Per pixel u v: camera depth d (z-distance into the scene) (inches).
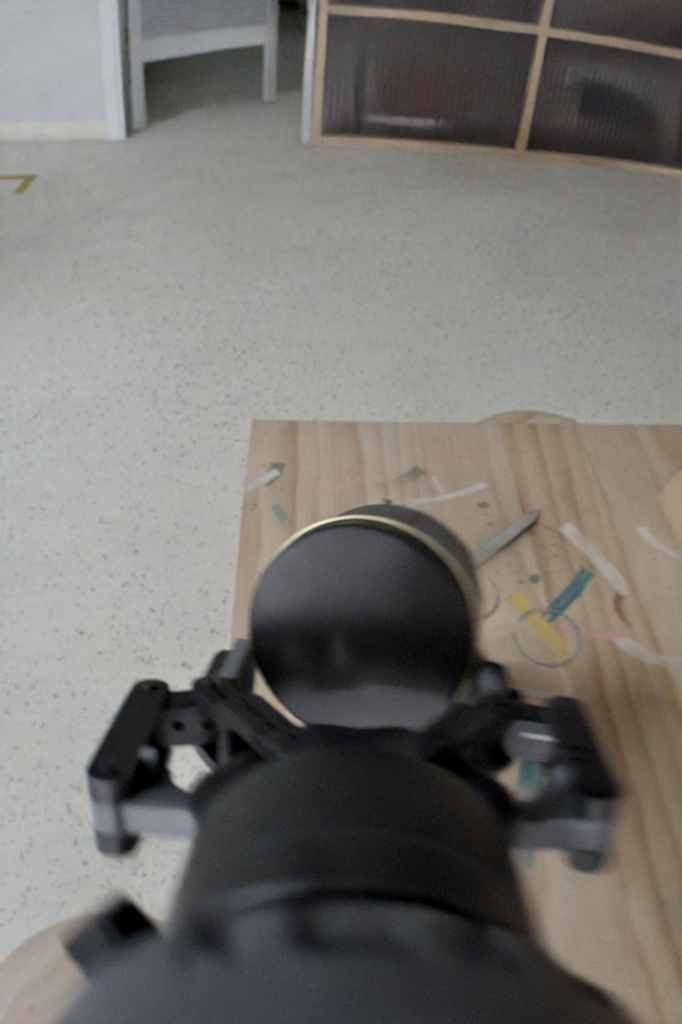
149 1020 2.16
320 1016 2.19
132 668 48.66
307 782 4.84
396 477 27.38
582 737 7.48
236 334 82.99
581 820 6.29
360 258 100.95
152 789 6.19
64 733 43.51
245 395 74.71
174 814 5.92
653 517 27.38
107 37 114.94
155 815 5.89
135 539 58.02
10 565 53.44
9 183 108.82
